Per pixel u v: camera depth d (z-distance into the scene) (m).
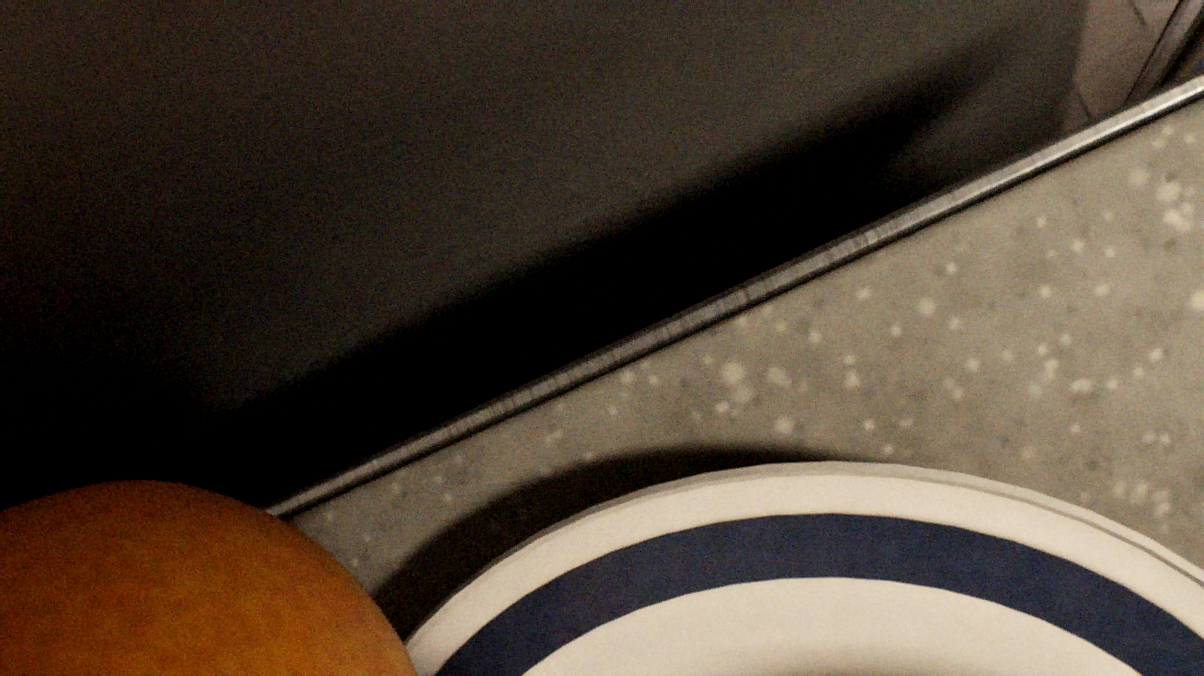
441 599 0.158
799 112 0.261
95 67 0.106
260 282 0.210
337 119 0.150
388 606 0.160
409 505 0.158
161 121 0.125
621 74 0.182
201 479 0.446
